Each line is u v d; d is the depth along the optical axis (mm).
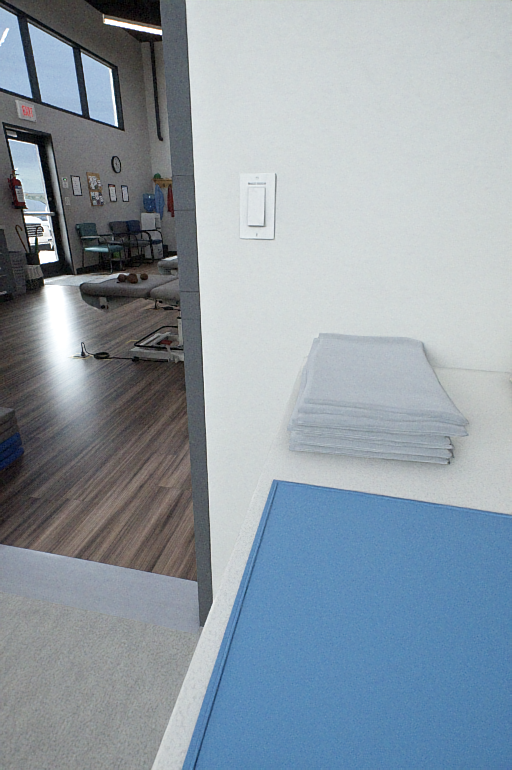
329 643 306
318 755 246
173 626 1314
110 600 1394
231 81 744
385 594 345
